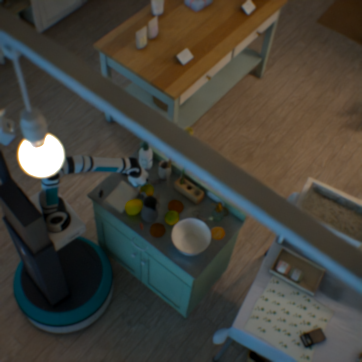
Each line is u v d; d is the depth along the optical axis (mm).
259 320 2649
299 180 4029
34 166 909
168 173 2947
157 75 3437
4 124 2206
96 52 4631
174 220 2801
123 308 3376
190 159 589
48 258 2636
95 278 3198
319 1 5250
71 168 2365
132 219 2848
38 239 2473
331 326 2661
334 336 2633
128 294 3430
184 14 3789
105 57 3622
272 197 569
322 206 2785
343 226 2733
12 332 3243
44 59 658
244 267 3596
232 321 3381
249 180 580
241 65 4355
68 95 4333
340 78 4671
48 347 3208
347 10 5194
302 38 4928
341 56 4830
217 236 2814
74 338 3250
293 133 4283
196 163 587
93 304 3138
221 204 2774
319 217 2753
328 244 543
